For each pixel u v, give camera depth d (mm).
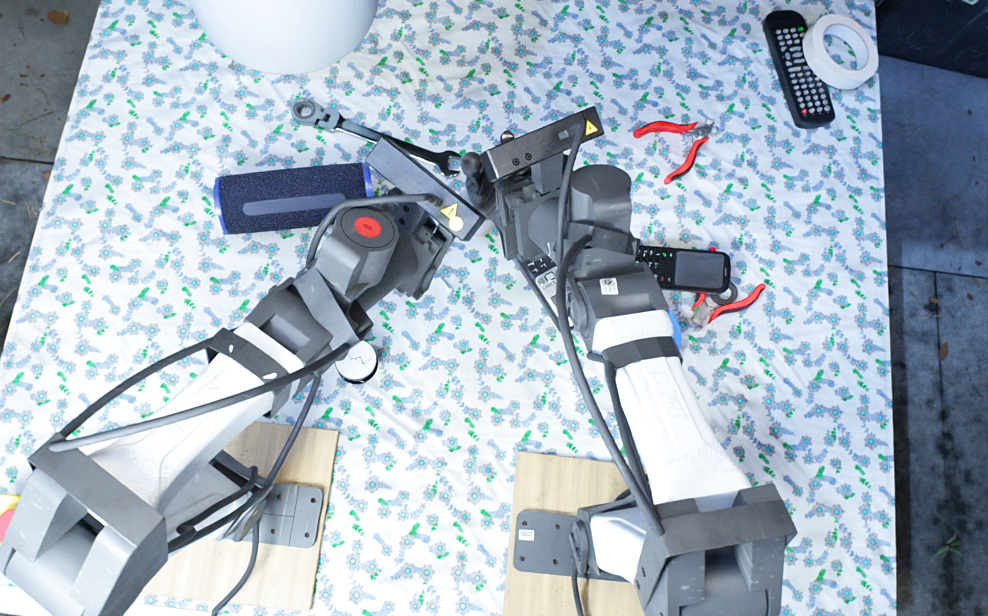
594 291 714
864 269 1122
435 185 747
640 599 638
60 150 1082
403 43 1165
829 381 1073
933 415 1896
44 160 1905
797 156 1162
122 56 1126
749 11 1224
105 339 1018
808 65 1186
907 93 2134
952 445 1879
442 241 800
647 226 1115
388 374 1032
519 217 825
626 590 972
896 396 1902
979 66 2098
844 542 1017
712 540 544
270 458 983
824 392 1069
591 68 1177
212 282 1048
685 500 568
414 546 977
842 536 1019
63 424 986
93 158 1082
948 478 1857
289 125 1117
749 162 1154
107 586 547
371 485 993
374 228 707
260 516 892
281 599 941
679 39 1201
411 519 985
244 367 652
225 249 1061
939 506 1837
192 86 1122
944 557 1806
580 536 858
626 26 1201
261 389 572
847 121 1184
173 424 603
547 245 812
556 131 781
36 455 545
